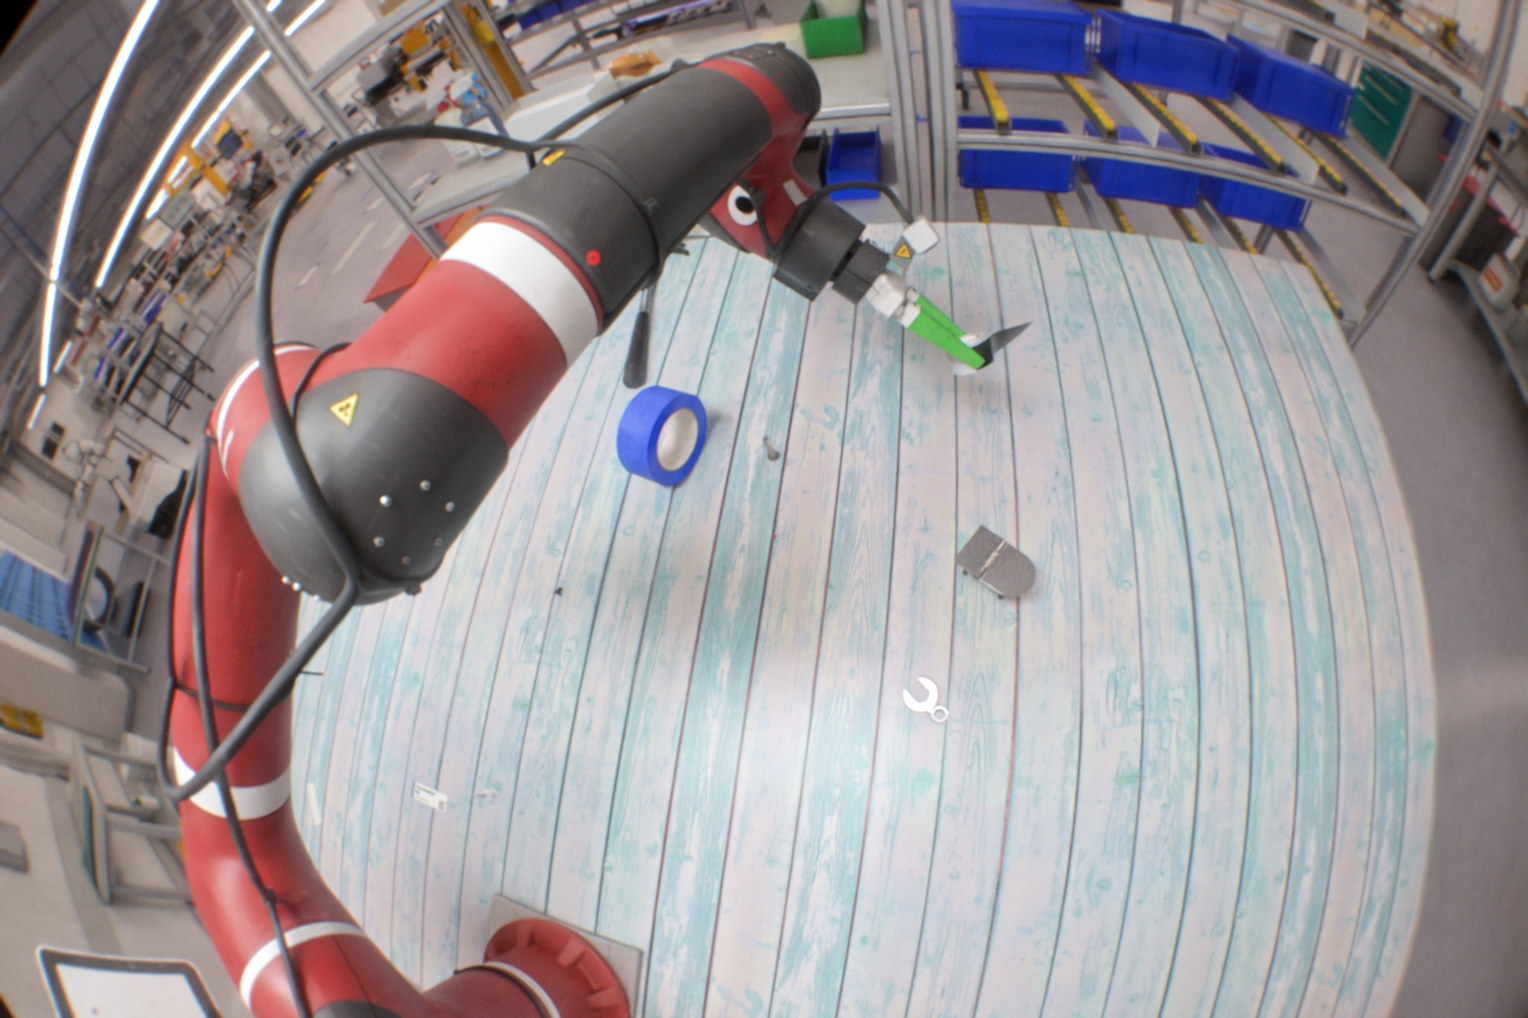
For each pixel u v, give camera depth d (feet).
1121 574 1.759
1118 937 1.268
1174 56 2.304
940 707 1.693
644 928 1.590
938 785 1.627
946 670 1.773
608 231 0.729
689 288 2.793
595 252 0.720
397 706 2.151
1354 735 1.267
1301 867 1.150
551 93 2.812
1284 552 1.618
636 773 1.835
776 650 1.922
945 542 1.951
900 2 1.814
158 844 3.910
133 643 6.313
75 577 5.750
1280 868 1.181
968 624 1.818
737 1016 1.402
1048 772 1.563
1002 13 2.449
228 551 0.730
